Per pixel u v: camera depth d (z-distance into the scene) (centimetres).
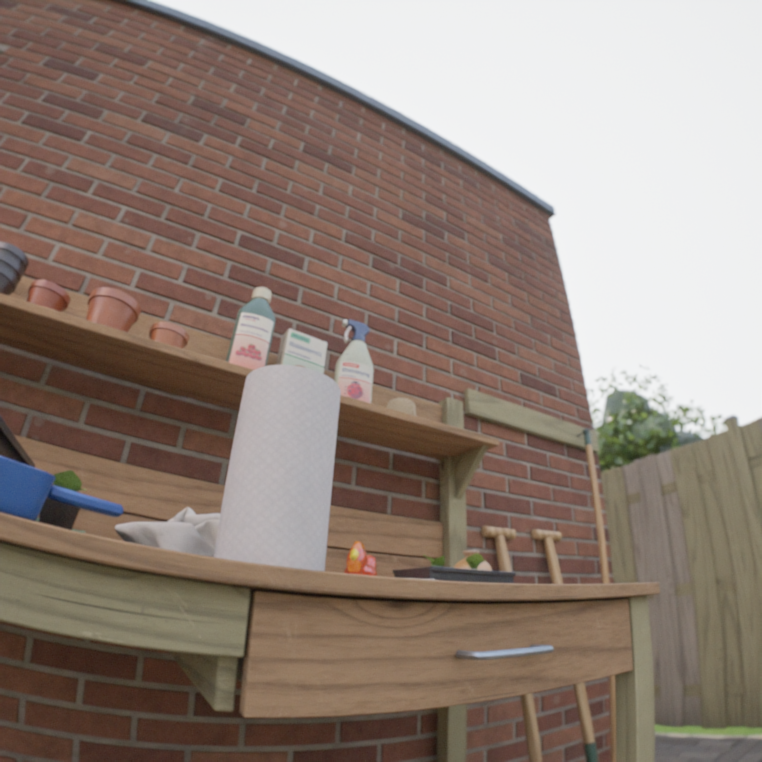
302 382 53.0
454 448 123.1
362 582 45.6
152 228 114.3
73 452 80.9
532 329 189.2
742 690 181.2
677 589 238.7
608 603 66.6
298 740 82.9
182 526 54.7
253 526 44.4
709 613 214.8
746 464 223.1
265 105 159.9
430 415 134.4
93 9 132.8
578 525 155.9
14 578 30.8
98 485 81.2
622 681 64.9
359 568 78.6
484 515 135.1
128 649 75.0
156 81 136.0
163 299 108.9
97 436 88.0
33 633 66.5
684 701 206.5
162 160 124.4
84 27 127.4
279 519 45.1
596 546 156.8
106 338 78.7
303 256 139.1
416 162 197.0
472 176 218.3
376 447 125.2
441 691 46.7
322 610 44.2
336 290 140.6
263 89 163.6
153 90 133.6
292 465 48.2
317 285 136.8
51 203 100.2
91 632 32.6
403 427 110.9
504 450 151.3
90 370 92.6
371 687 43.1
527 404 166.8
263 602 41.6
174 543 52.9
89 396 90.3
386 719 94.3
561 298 214.1
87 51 124.1
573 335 205.9
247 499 46.0
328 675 41.6
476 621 53.0
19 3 114.9
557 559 144.4
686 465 258.5
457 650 50.0
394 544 111.1
